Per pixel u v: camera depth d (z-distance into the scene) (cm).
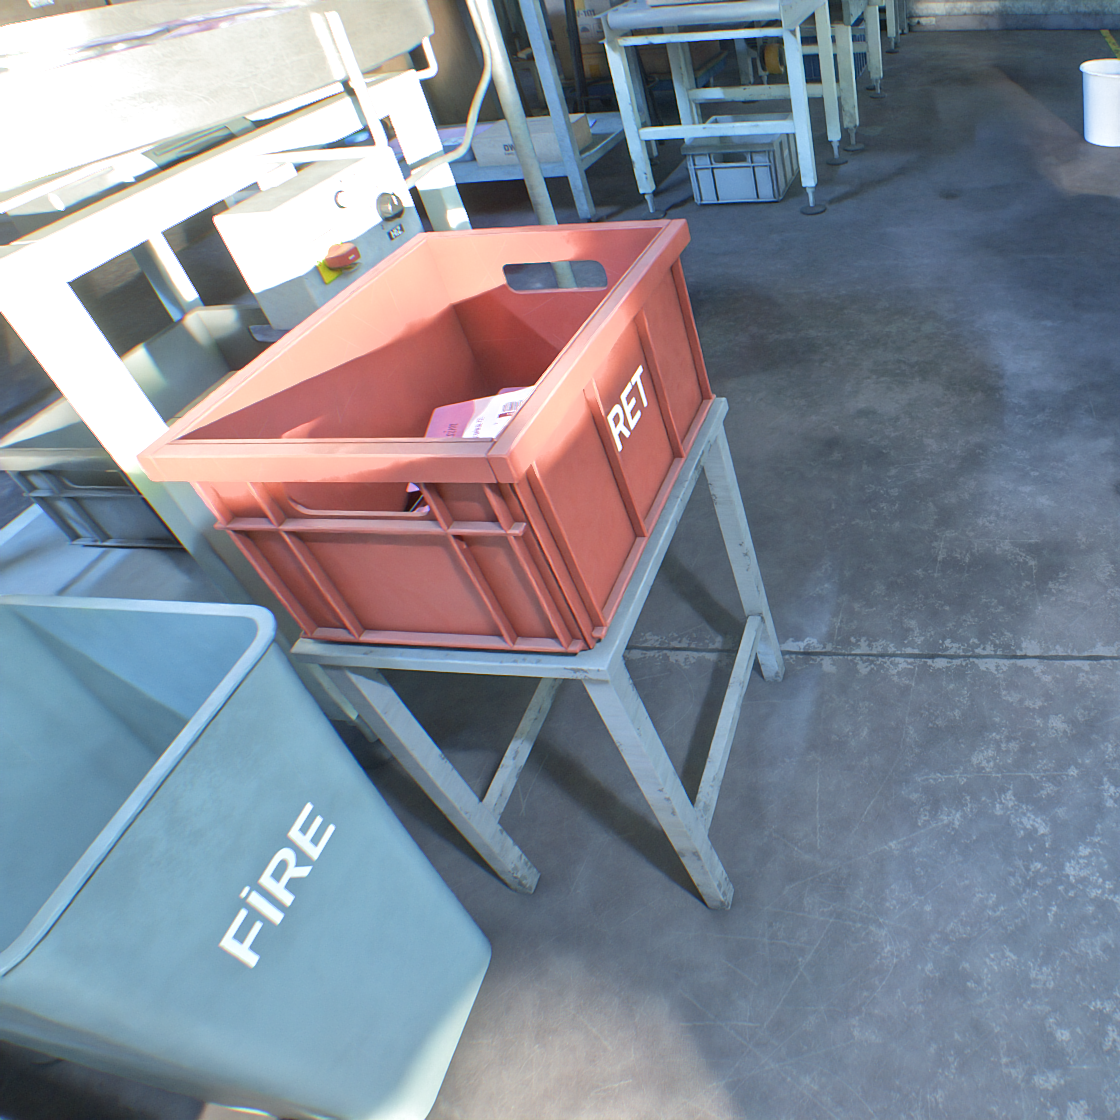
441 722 107.5
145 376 108.6
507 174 238.7
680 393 76.8
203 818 47.8
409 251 71.5
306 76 70.7
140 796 42.9
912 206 251.1
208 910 47.9
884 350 182.2
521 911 87.3
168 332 112.1
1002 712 107.9
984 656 115.3
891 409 163.9
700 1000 80.2
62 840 60.0
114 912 41.4
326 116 91.2
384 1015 65.1
